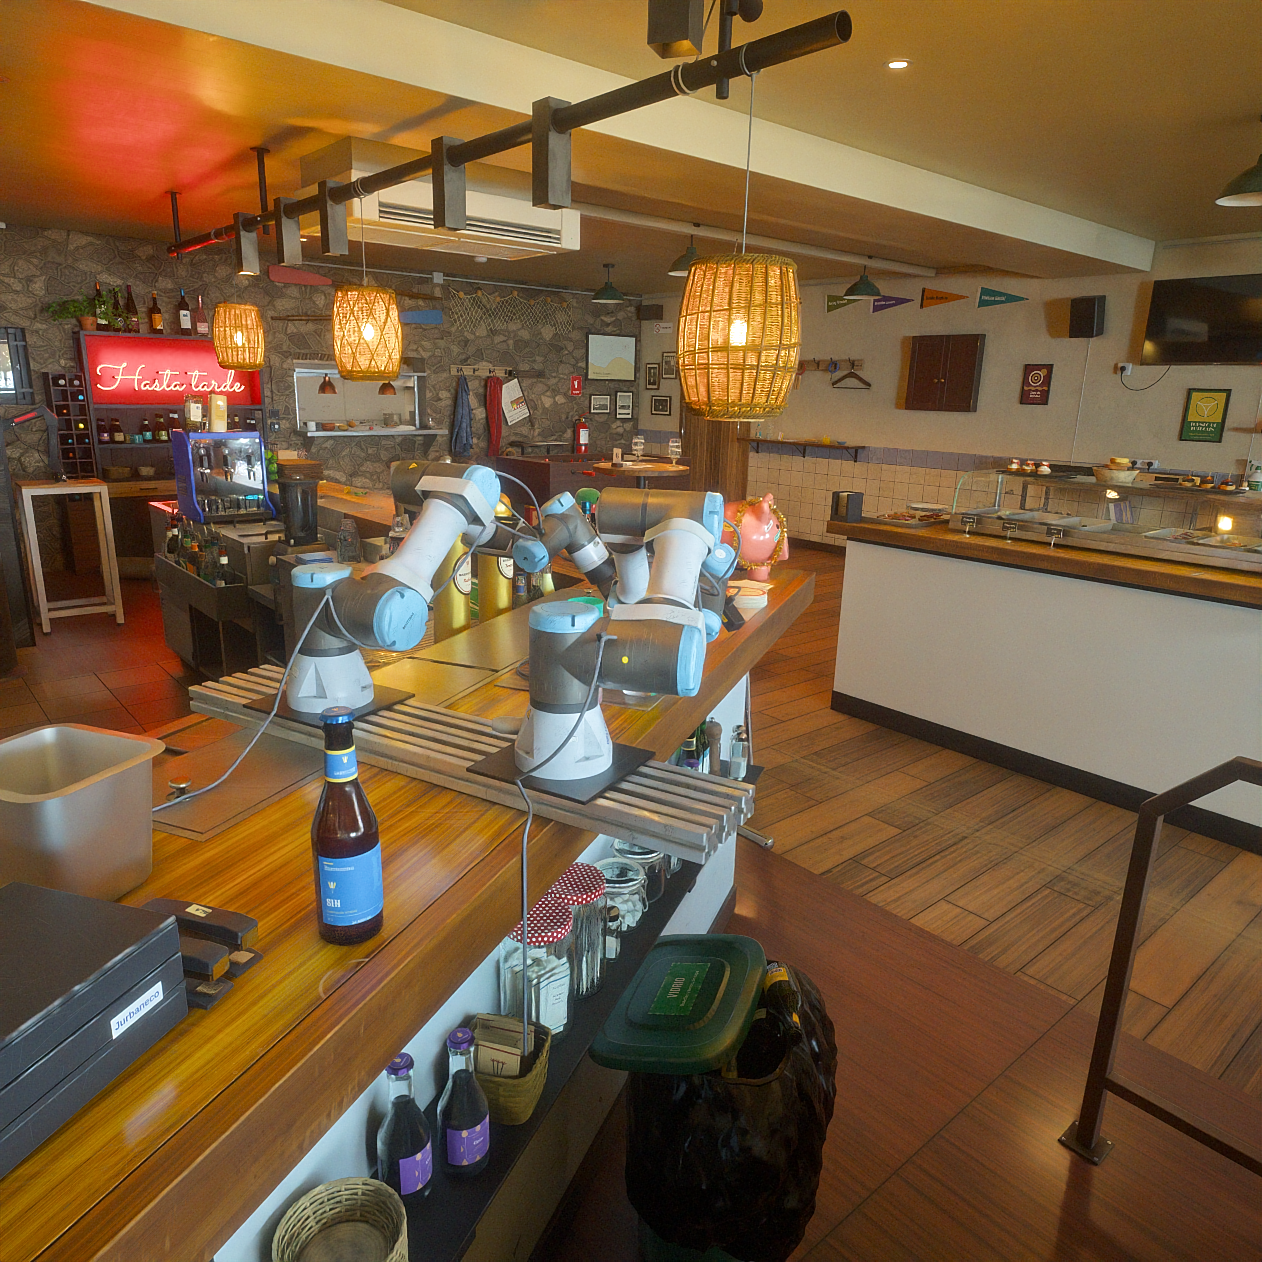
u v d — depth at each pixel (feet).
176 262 23.717
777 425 29.968
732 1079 4.698
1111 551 11.533
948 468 25.566
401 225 13.559
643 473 17.458
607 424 34.169
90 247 22.430
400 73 8.973
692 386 7.126
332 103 9.744
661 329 33.371
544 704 3.701
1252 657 10.098
